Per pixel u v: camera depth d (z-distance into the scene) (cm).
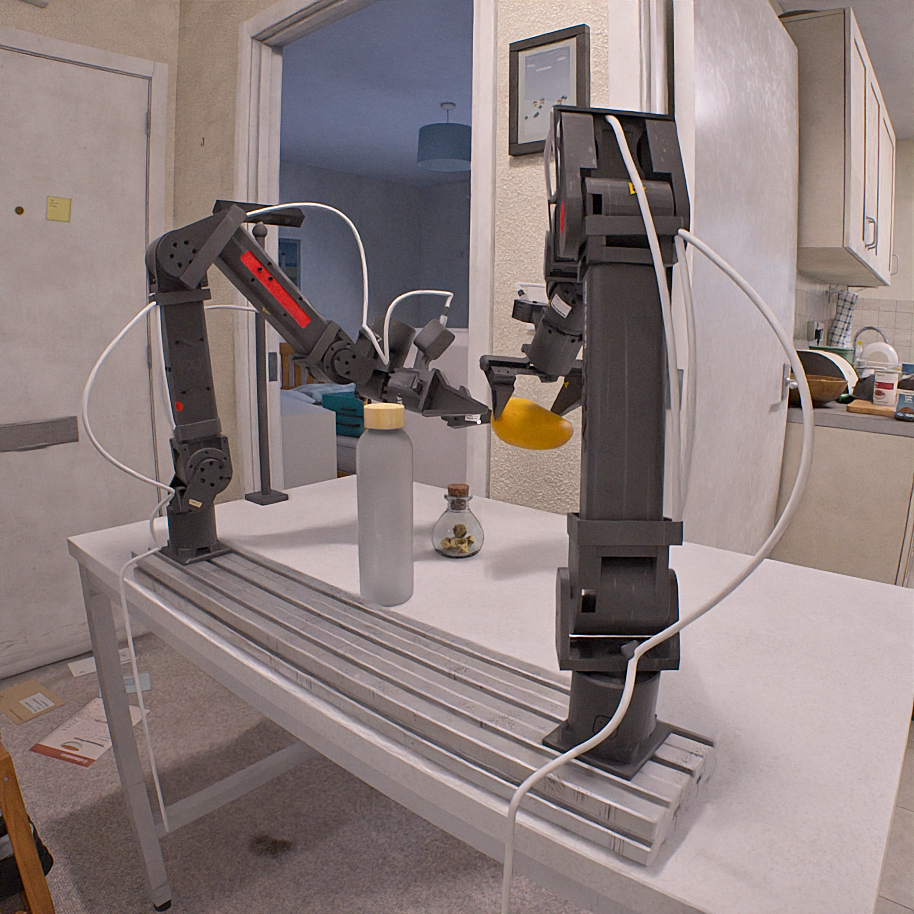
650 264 41.9
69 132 178.2
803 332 265.1
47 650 196.0
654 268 42.1
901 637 65.9
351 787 152.3
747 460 155.0
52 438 190.3
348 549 95.4
